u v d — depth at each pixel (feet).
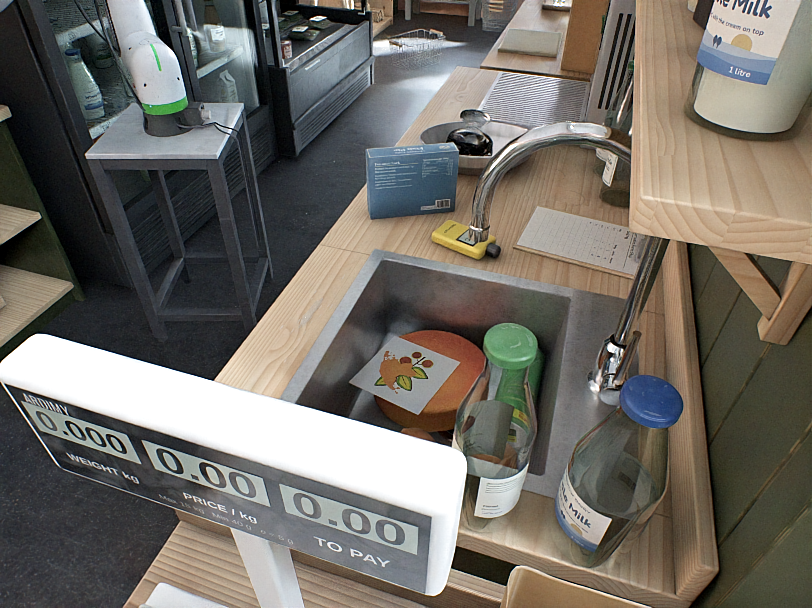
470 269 3.186
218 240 8.548
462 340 3.280
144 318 7.197
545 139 1.906
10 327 6.567
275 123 10.050
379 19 17.109
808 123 1.405
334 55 11.070
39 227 6.731
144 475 1.008
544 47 6.295
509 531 2.016
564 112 4.706
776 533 1.428
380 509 0.813
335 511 0.858
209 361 6.640
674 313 2.701
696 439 2.052
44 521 5.098
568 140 1.885
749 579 1.557
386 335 3.548
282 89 9.586
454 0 17.610
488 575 2.413
